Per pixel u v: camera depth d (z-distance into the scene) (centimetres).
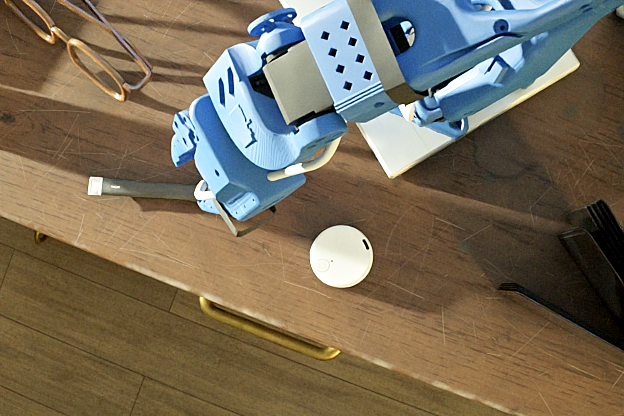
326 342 63.1
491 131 63.4
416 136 62.0
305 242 63.6
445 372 62.5
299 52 43.1
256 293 63.6
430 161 63.5
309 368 148.4
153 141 64.7
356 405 147.6
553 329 62.3
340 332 63.1
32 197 64.9
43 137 65.2
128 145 64.8
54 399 150.3
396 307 63.0
